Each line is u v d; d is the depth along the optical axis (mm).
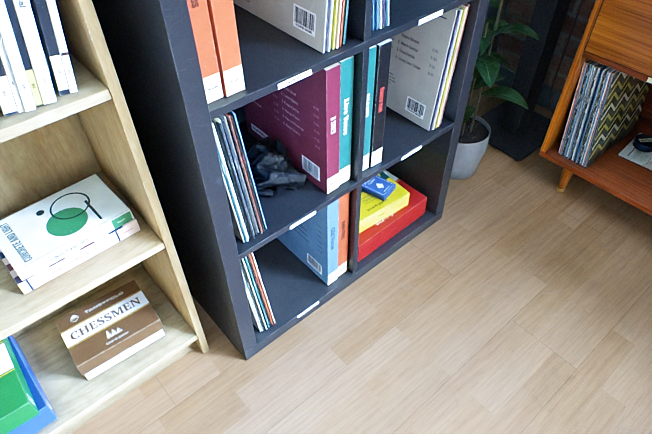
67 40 823
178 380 1288
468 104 1622
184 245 1228
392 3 1076
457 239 1605
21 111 729
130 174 951
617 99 1501
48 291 943
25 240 958
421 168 1567
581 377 1282
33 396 1101
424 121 1346
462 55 1245
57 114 741
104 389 1179
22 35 675
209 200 913
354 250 1395
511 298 1449
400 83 1355
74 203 1026
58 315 1319
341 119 1075
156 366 1235
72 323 1215
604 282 1484
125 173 982
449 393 1257
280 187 1174
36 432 1110
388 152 1290
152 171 1117
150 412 1232
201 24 738
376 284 1488
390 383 1277
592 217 1664
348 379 1285
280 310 1384
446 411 1226
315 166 1166
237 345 1318
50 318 1314
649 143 1648
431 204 1615
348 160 1176
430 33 1217
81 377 1200
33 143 1038
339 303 1443
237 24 1016
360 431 1195
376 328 1386
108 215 1001
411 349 1341
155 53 756
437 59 1233
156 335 1253
